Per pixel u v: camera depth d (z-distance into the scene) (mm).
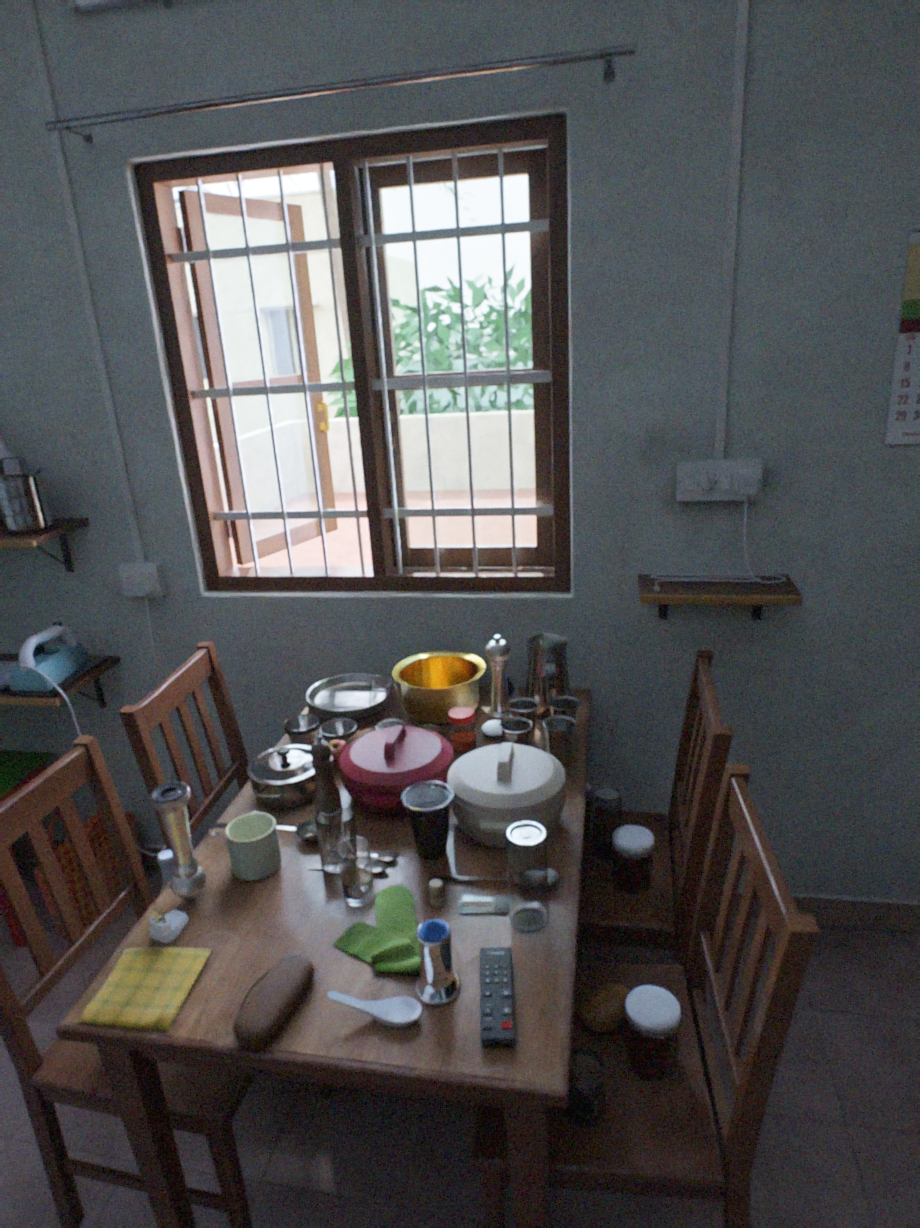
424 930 1125
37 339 2071
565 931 1263
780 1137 1675
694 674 1858
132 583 2239
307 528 2553
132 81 1802
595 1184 1230
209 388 2160
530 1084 1013
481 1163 1221
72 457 2175
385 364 2019
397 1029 1104
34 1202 1637
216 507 2233
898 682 1962
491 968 1174
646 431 1863
